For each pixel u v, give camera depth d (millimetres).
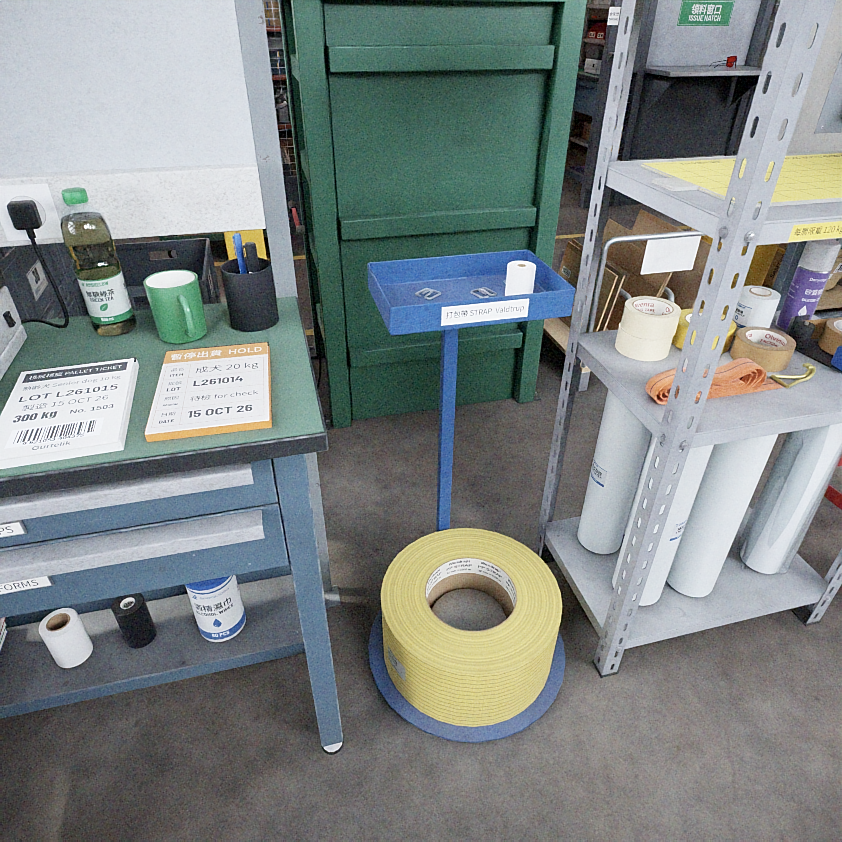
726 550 1368
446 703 1242
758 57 4365
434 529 1806
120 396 800
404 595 1325
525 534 1792
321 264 1868
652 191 987
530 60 1697
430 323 972
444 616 1395
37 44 835
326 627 1029
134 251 2397
